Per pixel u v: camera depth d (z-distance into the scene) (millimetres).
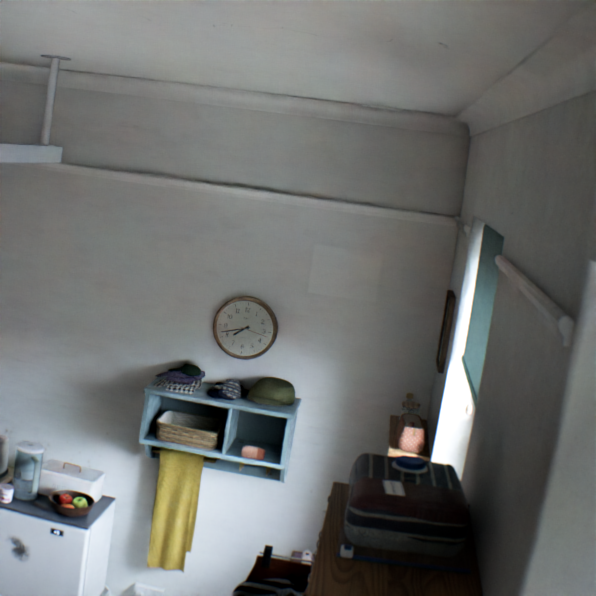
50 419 4252
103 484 4182
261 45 2148
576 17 1179
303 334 4007
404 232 3928
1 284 4332
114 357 4194
